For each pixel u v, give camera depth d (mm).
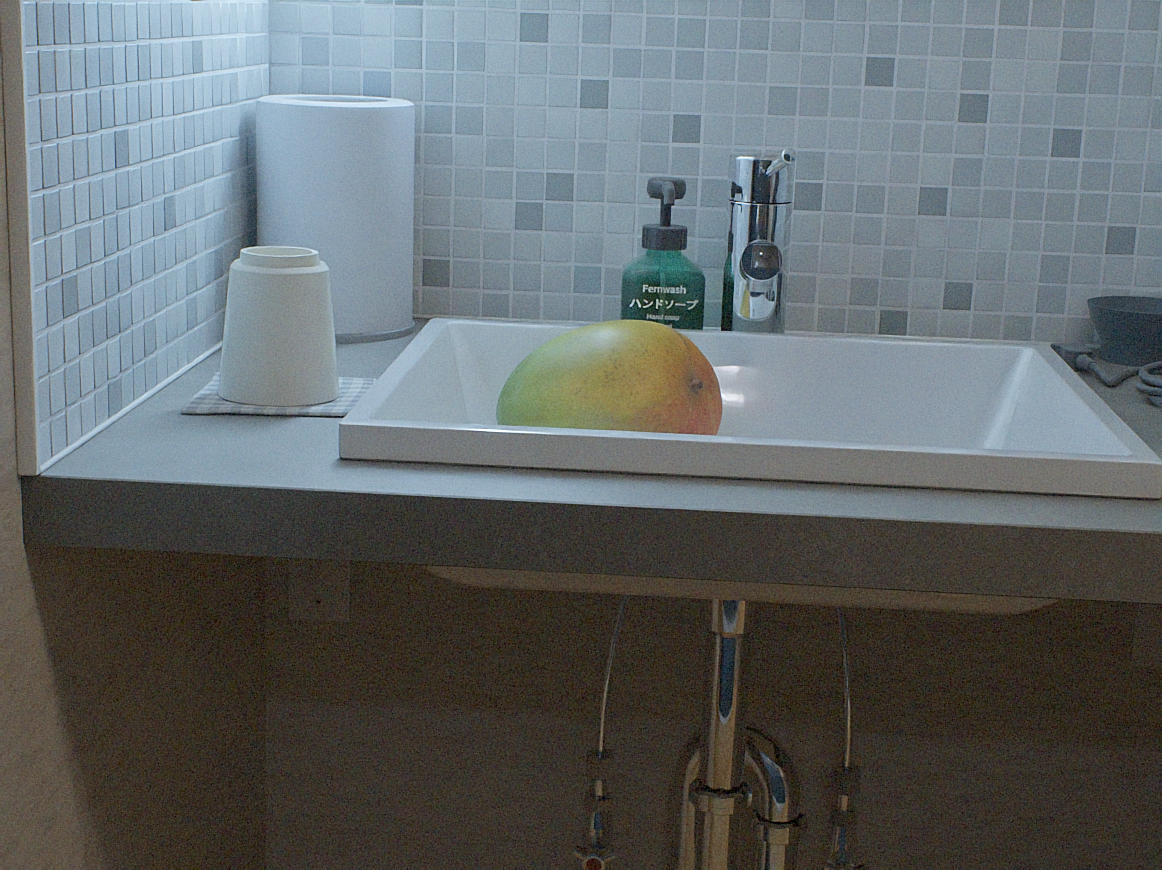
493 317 1532
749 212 1410
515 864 1651
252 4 1435
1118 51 1453
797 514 985
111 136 1109
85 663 1134
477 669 1612
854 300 1510
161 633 1296
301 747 1640
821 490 1033
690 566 995
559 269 1520
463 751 1630
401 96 1497
